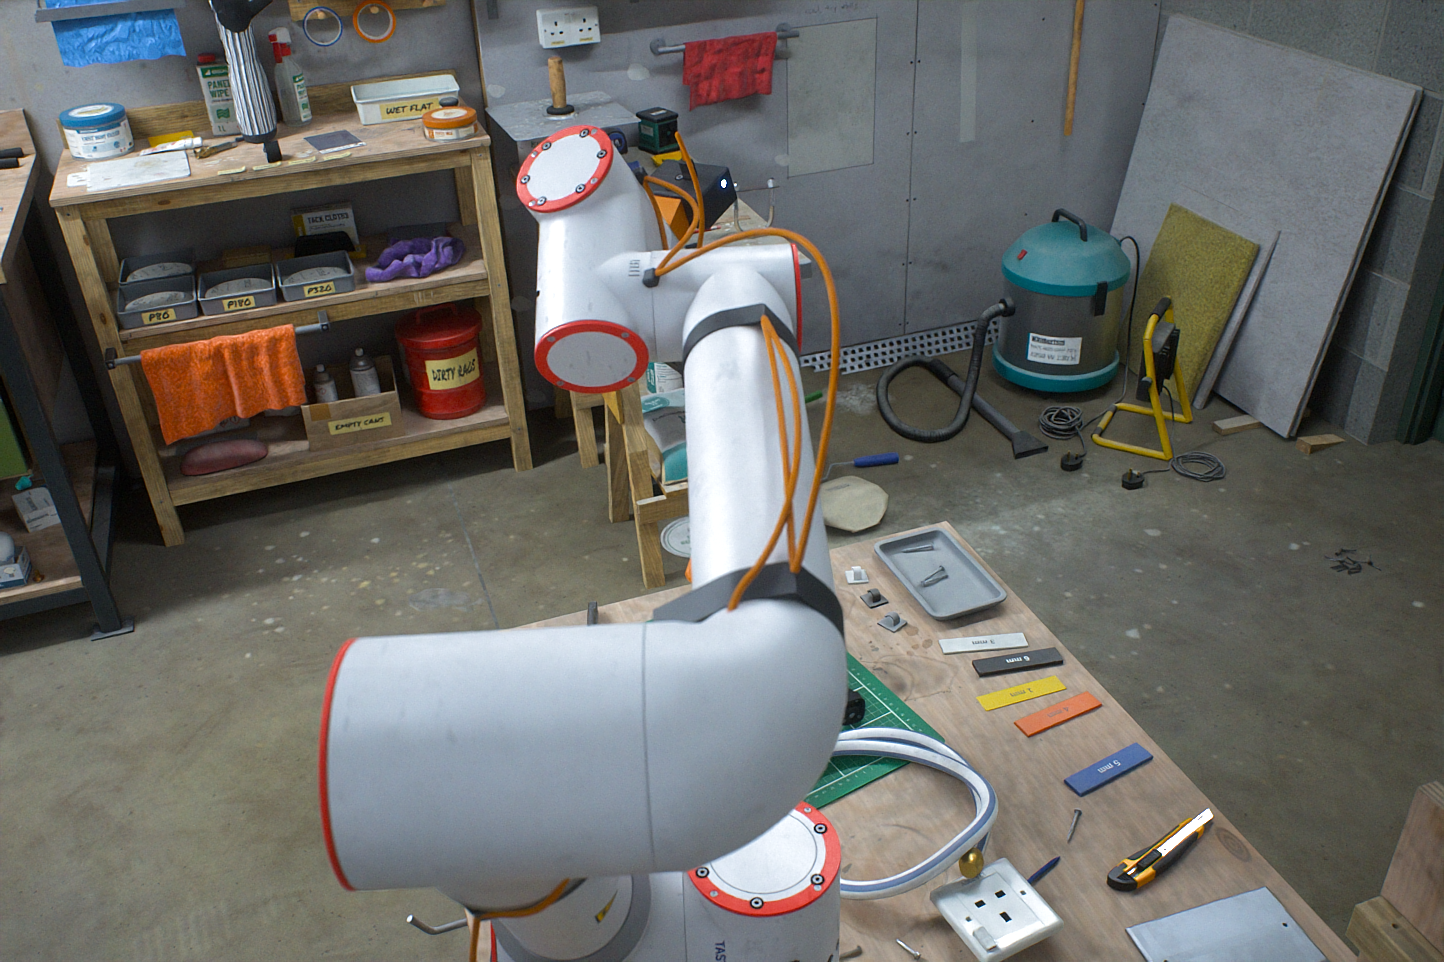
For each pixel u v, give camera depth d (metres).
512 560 3.045
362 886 0.571
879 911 1.164
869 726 1.366
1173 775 1.292
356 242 3.269
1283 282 3.314
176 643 2.824
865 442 3.451
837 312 0.672
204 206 3.159
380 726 0.549
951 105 3.644
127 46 2.744
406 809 0.544
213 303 2.907
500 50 3.142
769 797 0.566
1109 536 3.032
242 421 3.295
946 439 3.447
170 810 2.395
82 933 2.161
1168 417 3.480
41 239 2.994
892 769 1.310
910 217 3.781
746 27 3.326
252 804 2.400
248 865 2.274
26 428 2.573
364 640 0.596
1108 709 1.378
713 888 0.916
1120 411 3.540
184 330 2.909
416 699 0.555
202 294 2.964
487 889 0.593
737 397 0.755
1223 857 1.201
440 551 3.089
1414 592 2.805
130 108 2.990
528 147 3.082
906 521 3.120
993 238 3.919
